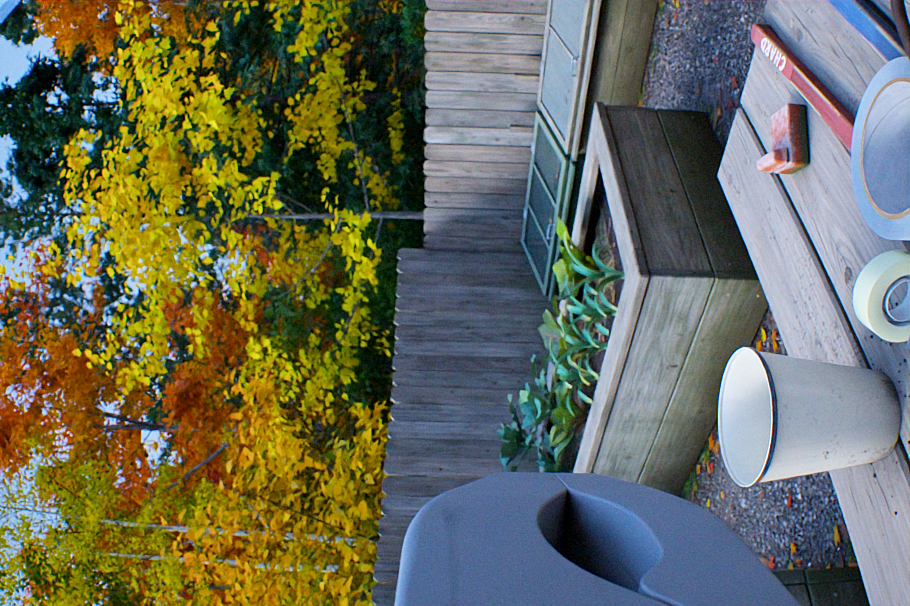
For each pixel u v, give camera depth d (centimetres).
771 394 45.7
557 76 467.8
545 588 11.3
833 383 47.1
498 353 547.5
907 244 47.3
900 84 41.4
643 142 303.2
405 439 491.5
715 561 12.1
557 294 556.5
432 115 537.0
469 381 528.2
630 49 419.1
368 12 1766.8
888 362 49.0
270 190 1019.5
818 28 59.5
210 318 1260.1
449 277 603.7
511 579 11.6
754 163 74.3
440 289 593.4
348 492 592.7
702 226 264.9
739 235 262.0
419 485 466.8
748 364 52.7
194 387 1642.5
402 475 473.0
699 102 333.6
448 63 508.0
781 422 45.5
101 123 1851.5
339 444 595.5
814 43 60.4
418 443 489.6
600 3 392.9
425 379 528.5
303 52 1220.5
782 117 63.0
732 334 264.2
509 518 14.0
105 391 2046.3
